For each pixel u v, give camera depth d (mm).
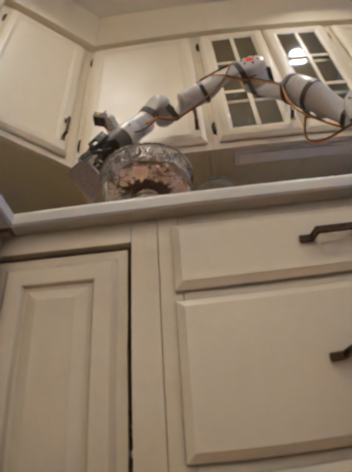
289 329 596
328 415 515
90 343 645
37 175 1395
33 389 607
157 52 1682
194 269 679
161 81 1543
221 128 1326
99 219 764
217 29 1731
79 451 549
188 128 1356
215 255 690
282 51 1575
